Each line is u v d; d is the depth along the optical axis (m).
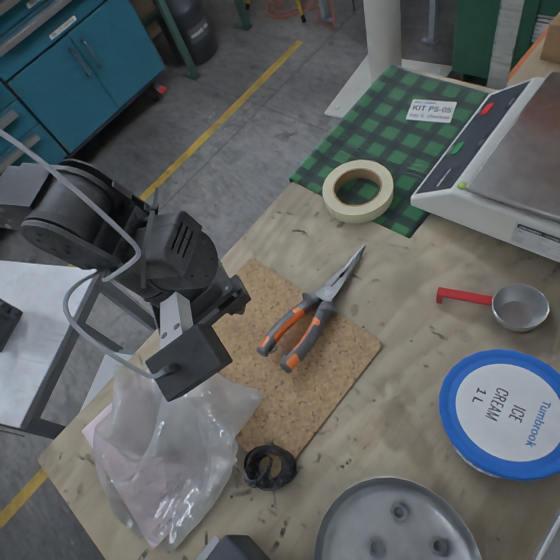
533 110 0.635
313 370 0.627
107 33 2.176
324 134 2.169
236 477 0.586
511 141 0.619
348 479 0.550
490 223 0.622
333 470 0.559
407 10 2.467
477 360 0.485
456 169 0.655
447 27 2.311
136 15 2.238
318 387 0.613
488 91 0.801
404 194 0.738
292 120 2.279
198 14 2.548
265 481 0.544
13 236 2.400
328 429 0.585
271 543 0.538
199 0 2.544
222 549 0.480
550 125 0.615
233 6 2.974
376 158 0.792
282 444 0.588
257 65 2.588
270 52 2.616
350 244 0.718
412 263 0.672
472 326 0.602
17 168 0.407
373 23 1.854
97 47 2.172
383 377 0.600
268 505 0.559
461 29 1.845
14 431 1.797
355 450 0.564
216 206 2.122
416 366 0.595
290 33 2.656
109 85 2.299
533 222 0.571
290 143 2.201
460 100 0.807
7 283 1.046
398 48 1.959
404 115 0.825
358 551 0.508
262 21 2.796
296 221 0.770
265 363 0.651
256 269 0.739
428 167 0.752
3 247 2.376
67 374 1.866
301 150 2.157
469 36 1.846
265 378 0.640
